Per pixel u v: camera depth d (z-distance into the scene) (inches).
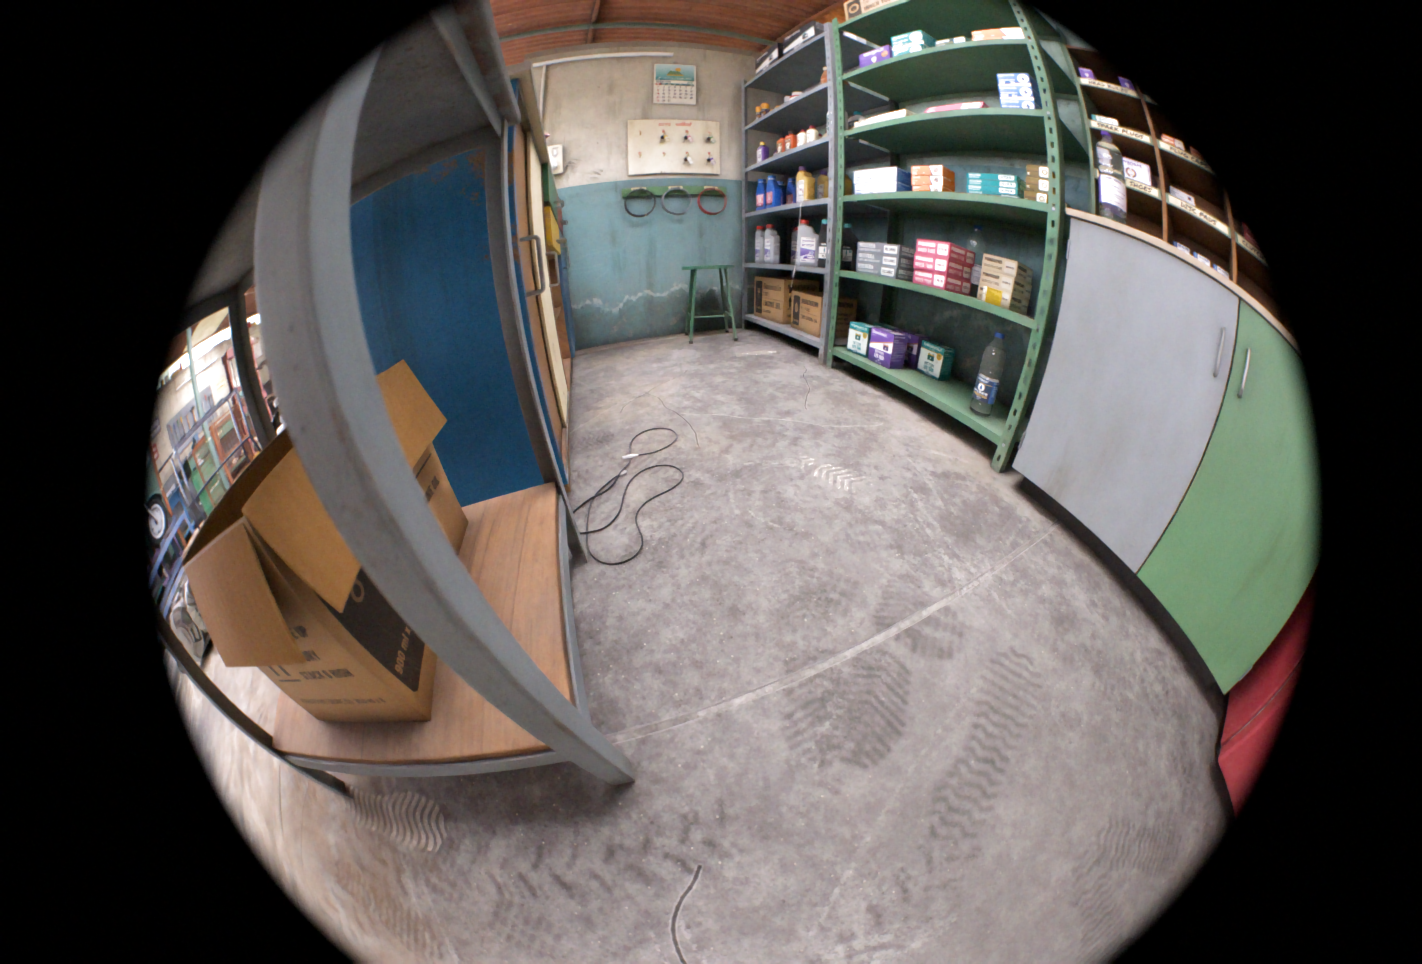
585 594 22.96
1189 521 12.47
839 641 20.27
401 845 7.47
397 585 4.09
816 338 64.59
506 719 9.95
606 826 11.94
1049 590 21.75
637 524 28.30
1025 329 35.51
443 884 6.79
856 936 7.28
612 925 7.82
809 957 6.67
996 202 21.58
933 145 29.86
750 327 90.96
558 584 15.22
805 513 29.51
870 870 10.03
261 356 70.23
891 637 20.23
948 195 26.35
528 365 16.16
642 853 11.07
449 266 13.77
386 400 9.97
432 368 16.91
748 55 38.06
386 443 3.59
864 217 53.89
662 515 29.38
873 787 13.40
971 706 15.98
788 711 17.02
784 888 9.81
